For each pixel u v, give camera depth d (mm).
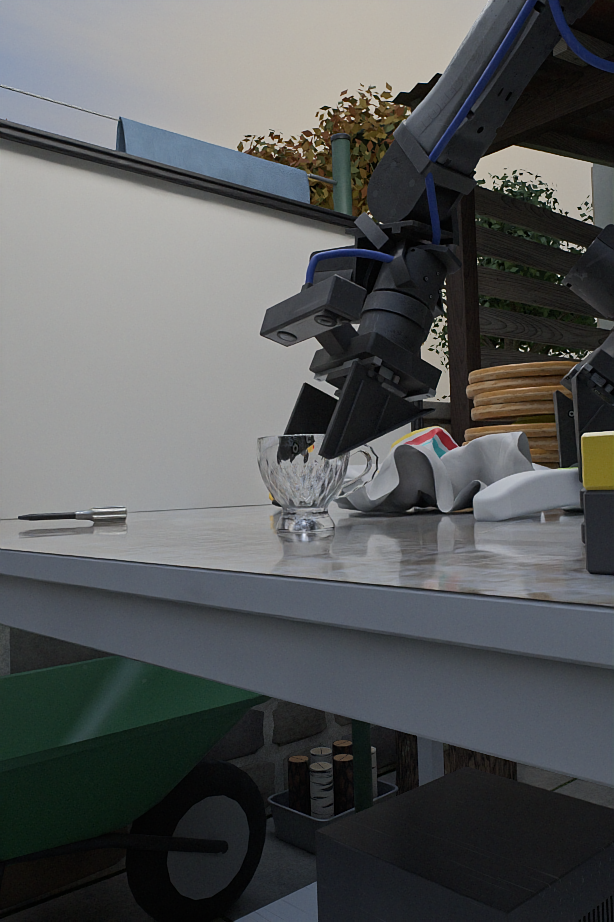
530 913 816
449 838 957
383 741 2612
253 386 1461
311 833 2053
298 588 337
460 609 276
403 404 655
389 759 2627
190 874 1704
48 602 532
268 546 502
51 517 924
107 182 1279
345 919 952
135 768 1412
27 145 1193
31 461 1178
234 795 1786
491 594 268
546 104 2520
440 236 690
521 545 449
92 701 1866
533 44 619
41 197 1205
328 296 605
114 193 1287
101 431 1255
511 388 1203
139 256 1313
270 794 2316
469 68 634
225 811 1767
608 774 248
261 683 371
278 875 1956
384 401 646
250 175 1696
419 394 667
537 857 902
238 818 1789
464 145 662
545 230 3210
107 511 935
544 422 1234
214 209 1418
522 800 1061
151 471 1312
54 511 1199
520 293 3081
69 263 1231
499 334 2984
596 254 774
